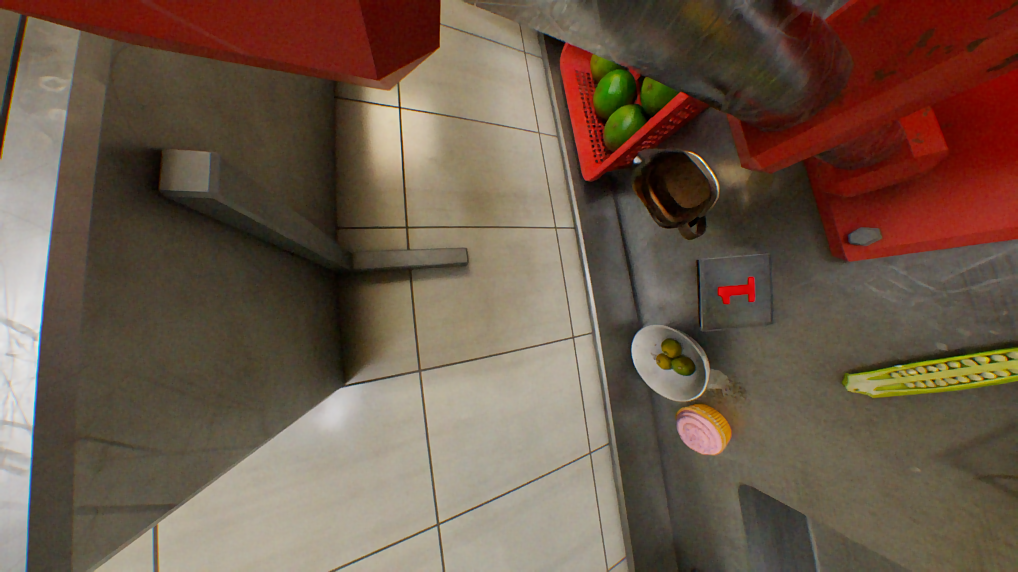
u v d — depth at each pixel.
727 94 0.072
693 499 0.326
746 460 0.261
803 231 0.205
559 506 0.310
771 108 0.079
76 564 0.054
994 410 0.131
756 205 0.235
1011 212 0.115
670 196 0.307
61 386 0.056
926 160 0.124
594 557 0.318
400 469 0.247
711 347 0.291
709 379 0.296
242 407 0.111
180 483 0.080
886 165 0.134
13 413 0.052
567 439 0.330
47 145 0.060
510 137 0.374
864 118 0.077
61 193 0.060
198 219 0.098
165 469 0.076
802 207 0.204
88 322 0.062
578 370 0.355
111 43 0.071
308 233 0.160
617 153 0.308
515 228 0.351
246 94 0.131
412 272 0.285
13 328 0.053
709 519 0.305
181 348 0.086
